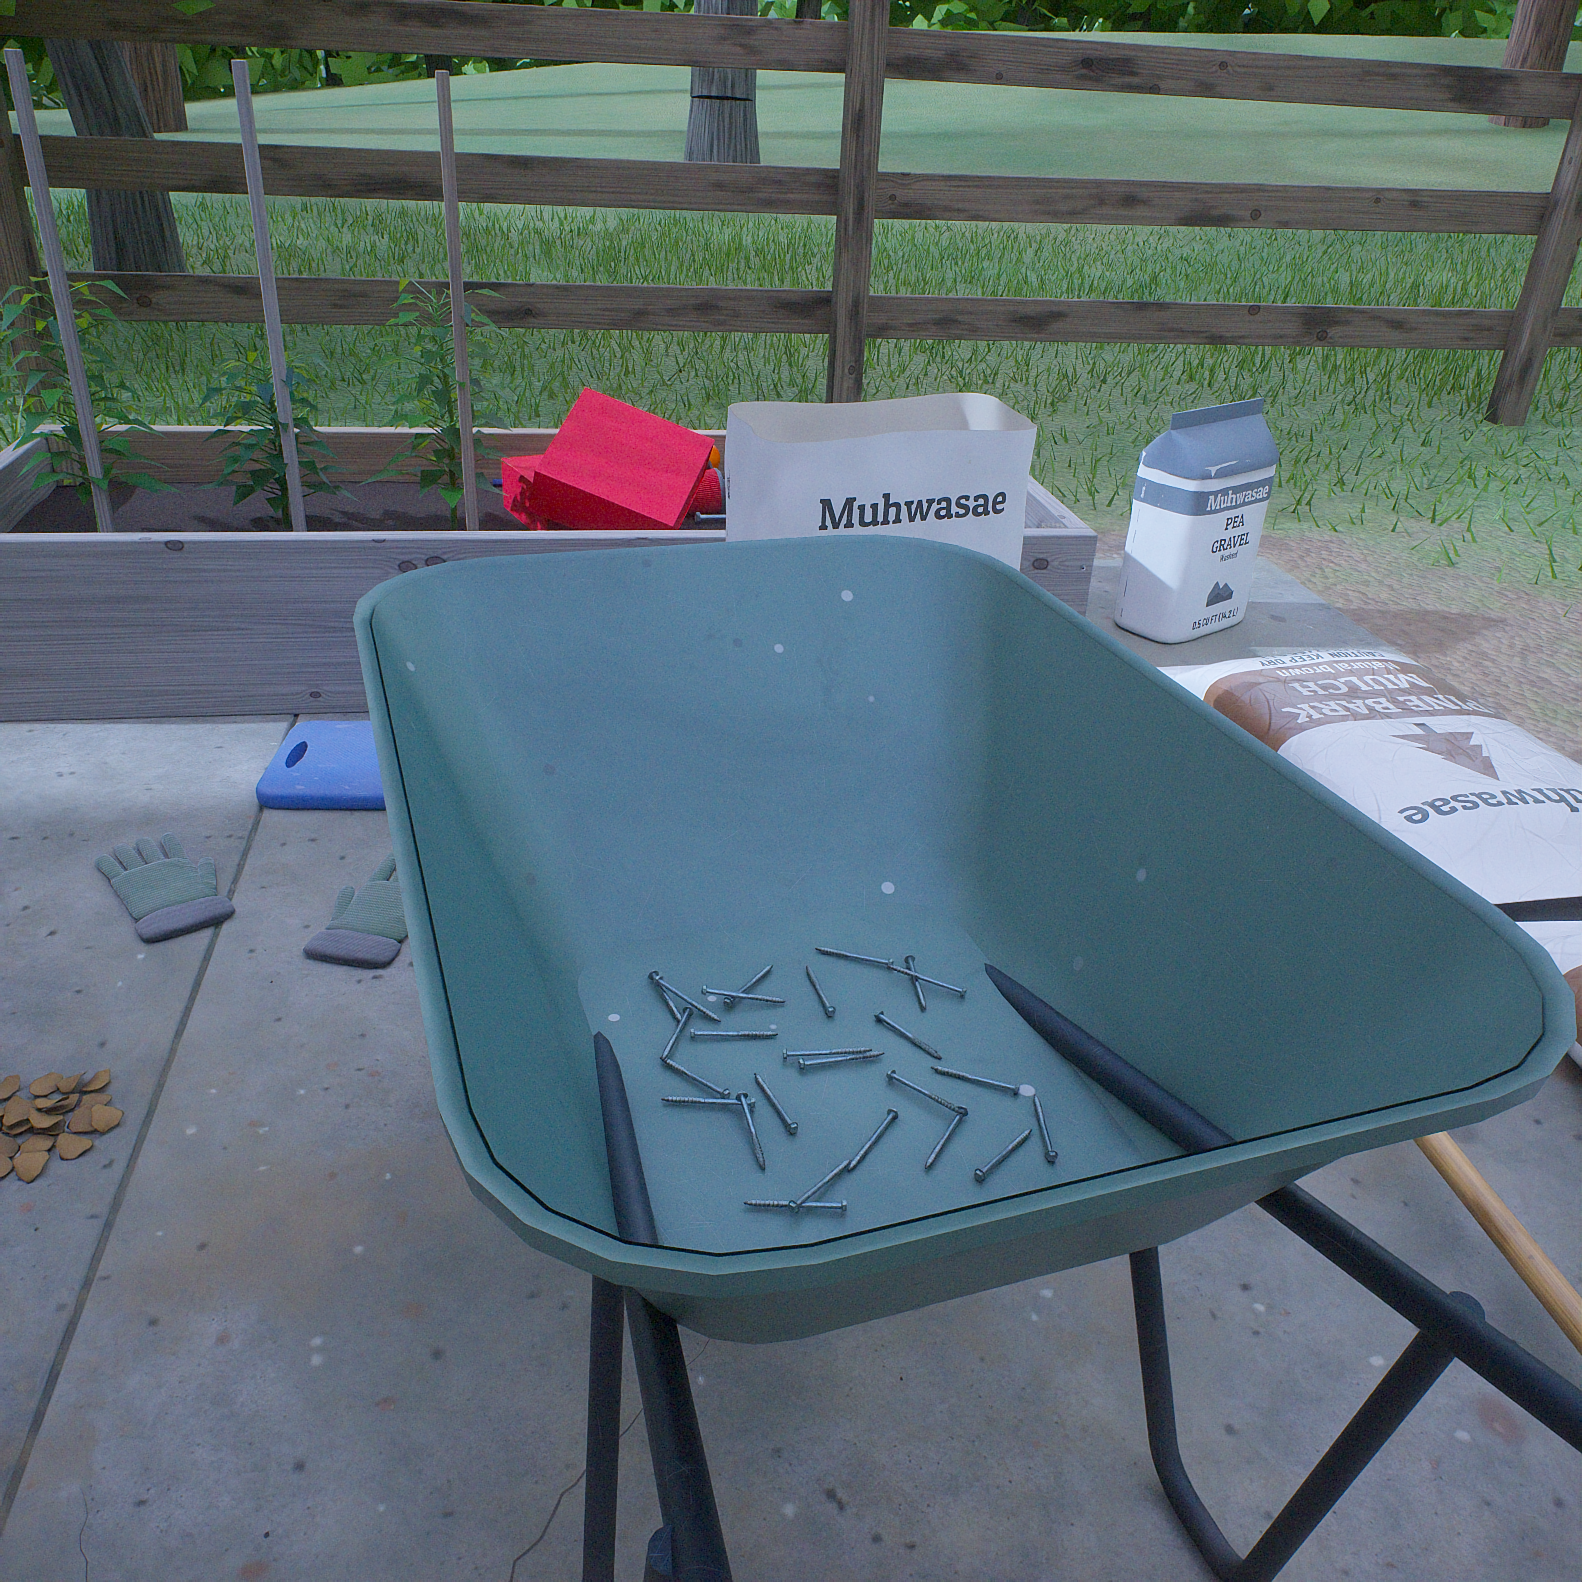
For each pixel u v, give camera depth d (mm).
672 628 1255
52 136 3765
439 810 949
